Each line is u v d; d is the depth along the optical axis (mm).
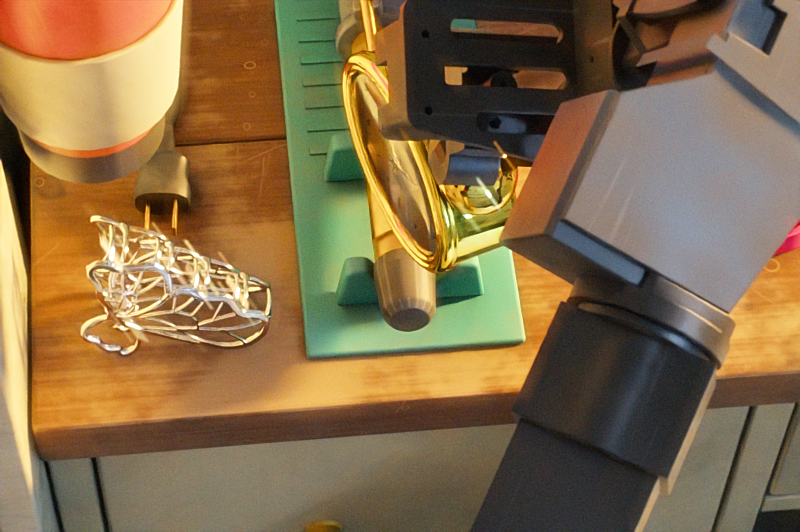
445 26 676
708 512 1108
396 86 676
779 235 578
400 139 689
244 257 986
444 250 807
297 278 980
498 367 955
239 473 1024
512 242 580
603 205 560
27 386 950
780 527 1666
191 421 940
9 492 944
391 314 926
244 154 1020
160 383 947
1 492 943
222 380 949
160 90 836
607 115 564
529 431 571
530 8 689
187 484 1027
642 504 561
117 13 778
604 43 675
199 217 999
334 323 962
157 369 951
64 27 776
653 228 565
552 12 692
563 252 566
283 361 955
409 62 670
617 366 567
